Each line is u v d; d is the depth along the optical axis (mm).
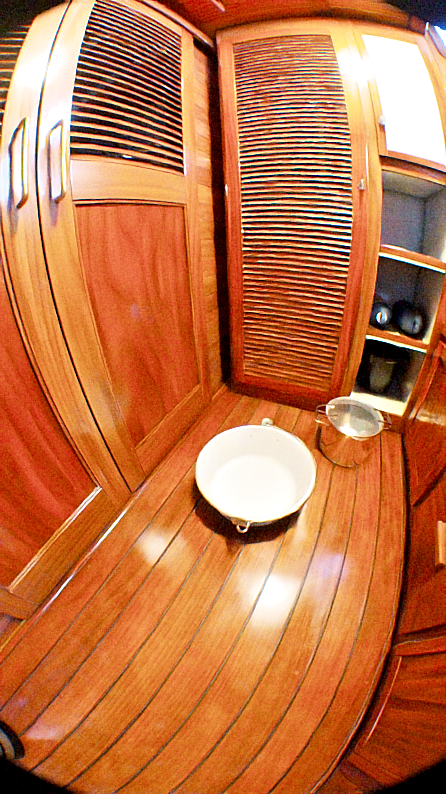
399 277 1041
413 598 374
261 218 801
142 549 673
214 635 452
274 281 938
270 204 758
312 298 906
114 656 366
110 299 588
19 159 202
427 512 527
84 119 780
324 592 531
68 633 391
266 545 684
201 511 799
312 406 1197
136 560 639
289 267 873
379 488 813
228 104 508
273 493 843
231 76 397
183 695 291
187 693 297
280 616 489
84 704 199
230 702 276
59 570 530
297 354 1067
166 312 819
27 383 427
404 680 174
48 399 481
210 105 593
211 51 328
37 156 232
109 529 725
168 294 801
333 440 893
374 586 509
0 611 321
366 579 535
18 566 401
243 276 976
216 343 1307
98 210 446
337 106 381
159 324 803
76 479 602
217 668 367
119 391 708
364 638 380
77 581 547
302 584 568
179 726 201
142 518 770
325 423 911
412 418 887
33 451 463
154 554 662
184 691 302
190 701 276
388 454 940
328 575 574
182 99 429
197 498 844
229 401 1319
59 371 492
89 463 631
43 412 479
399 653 265
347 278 791
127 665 352
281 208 742
